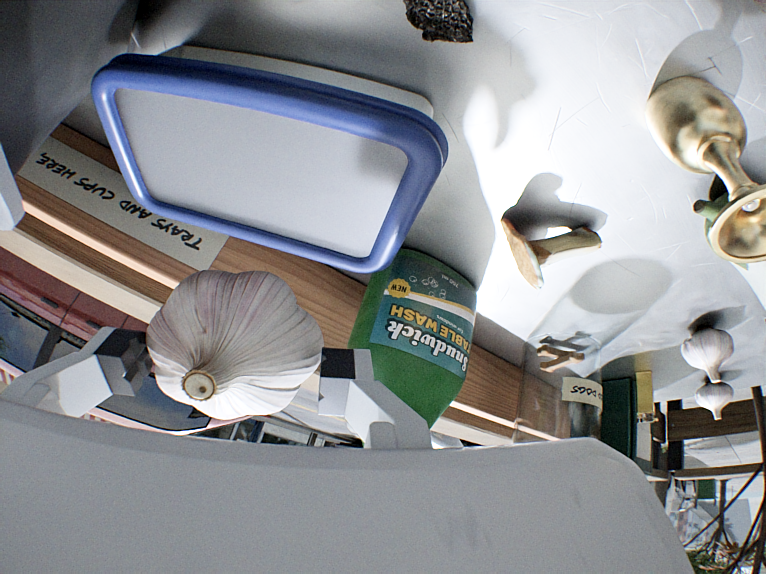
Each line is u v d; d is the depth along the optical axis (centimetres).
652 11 9.5
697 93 10.5
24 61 8.0
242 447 6.0
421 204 16.9
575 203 21.1
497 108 16.8
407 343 25.2
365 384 9.3
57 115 12.9
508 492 5.7
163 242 26.1
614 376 44.5
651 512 5.1
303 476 5.5
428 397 25.3
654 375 41.5
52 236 27.0
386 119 13.0
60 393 7.4
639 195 18.9
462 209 24.4
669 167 16.4
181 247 26.9
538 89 15.1
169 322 9.5
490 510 5.3
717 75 10.7
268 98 12.8
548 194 21.2
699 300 25.7
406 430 7.8
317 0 13.1
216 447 5.8
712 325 28.2
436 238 27.9
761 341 27.9
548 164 19.1
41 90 10.3
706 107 10.2
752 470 74.6
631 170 17.6
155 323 9.8
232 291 9.9
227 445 5.9
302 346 10.6
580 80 14.0
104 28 11.5
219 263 28.6
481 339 42.7
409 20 12.3
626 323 32.0
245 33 15.1
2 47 6.4
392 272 28.0
